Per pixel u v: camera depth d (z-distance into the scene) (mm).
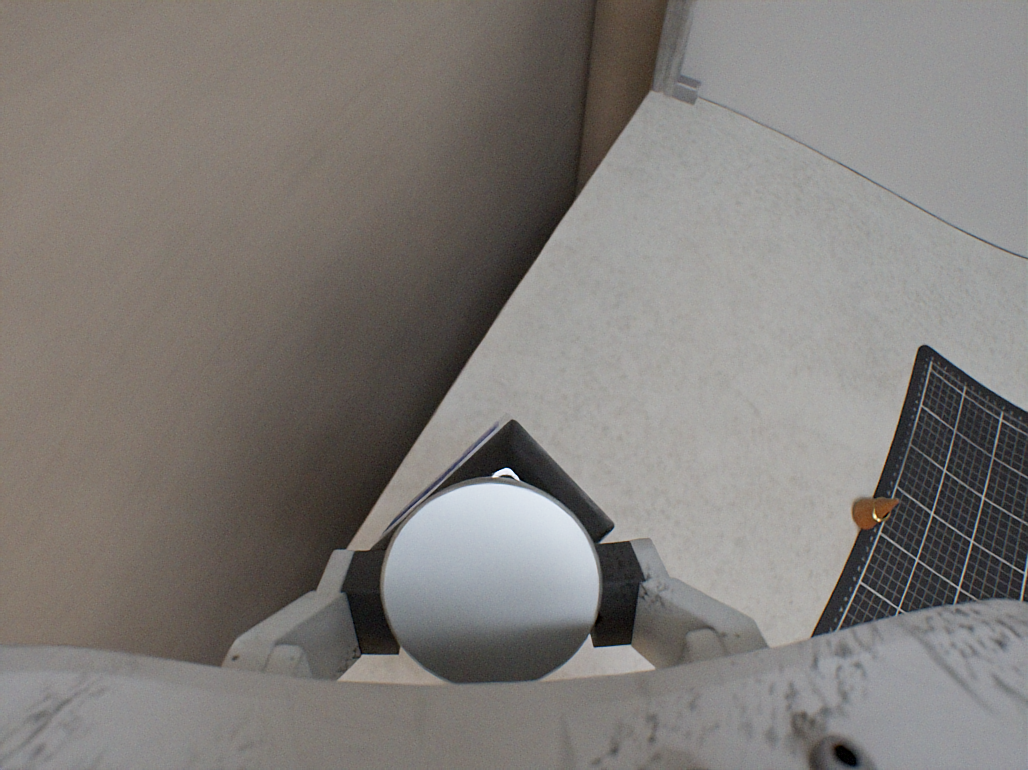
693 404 449
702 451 431
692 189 556
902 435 424
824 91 517
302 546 673
